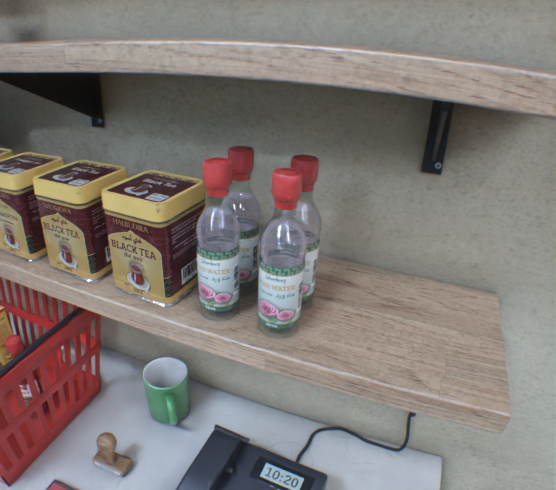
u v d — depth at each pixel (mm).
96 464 634
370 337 444
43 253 560
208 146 601
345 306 493
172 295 475
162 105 600
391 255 567
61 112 676
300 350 423
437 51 440
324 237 593
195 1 515
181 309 475
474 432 637
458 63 253
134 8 549
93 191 474
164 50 324
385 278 552
